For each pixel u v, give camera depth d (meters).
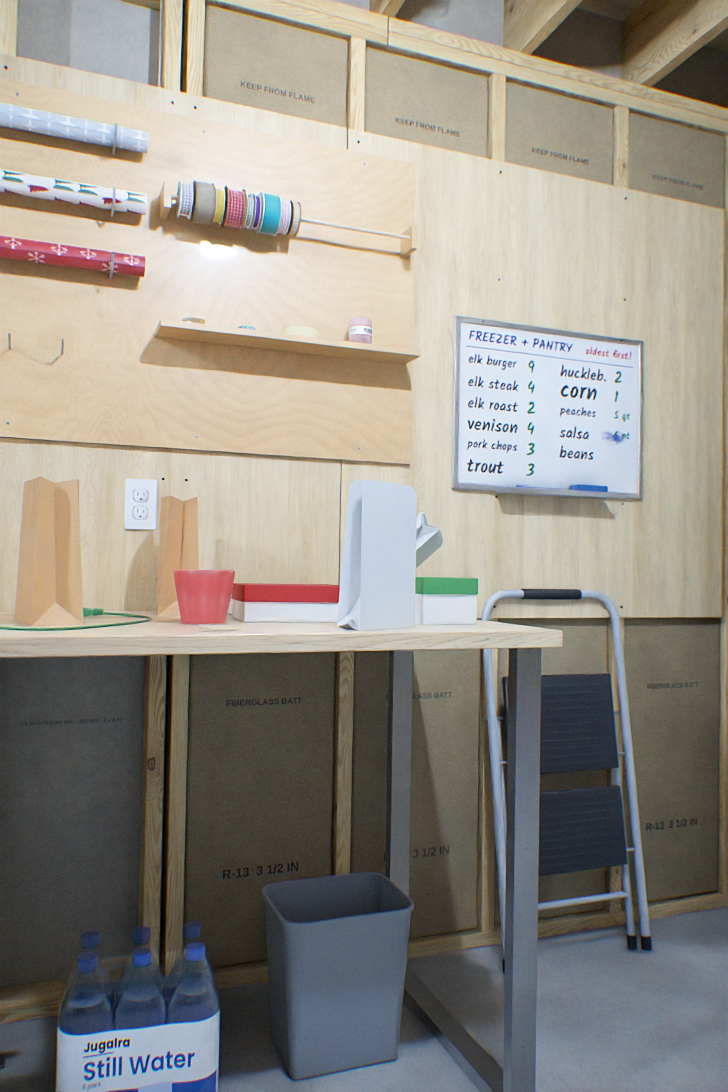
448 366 2.181
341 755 2.070
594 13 2.488
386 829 2.041
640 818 2.399
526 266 2.270
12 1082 1.590
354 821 2.090
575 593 2.277
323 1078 1.621
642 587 2.387
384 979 1.663
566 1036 1.783
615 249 2.376
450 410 2.180
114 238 1.875
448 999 1.927
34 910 1.896
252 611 1.567
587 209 2.344
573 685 2.227
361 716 2.101
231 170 1.973
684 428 2.451
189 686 1.959
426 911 2.154
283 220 1.925
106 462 1.872
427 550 1.760
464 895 2.194
